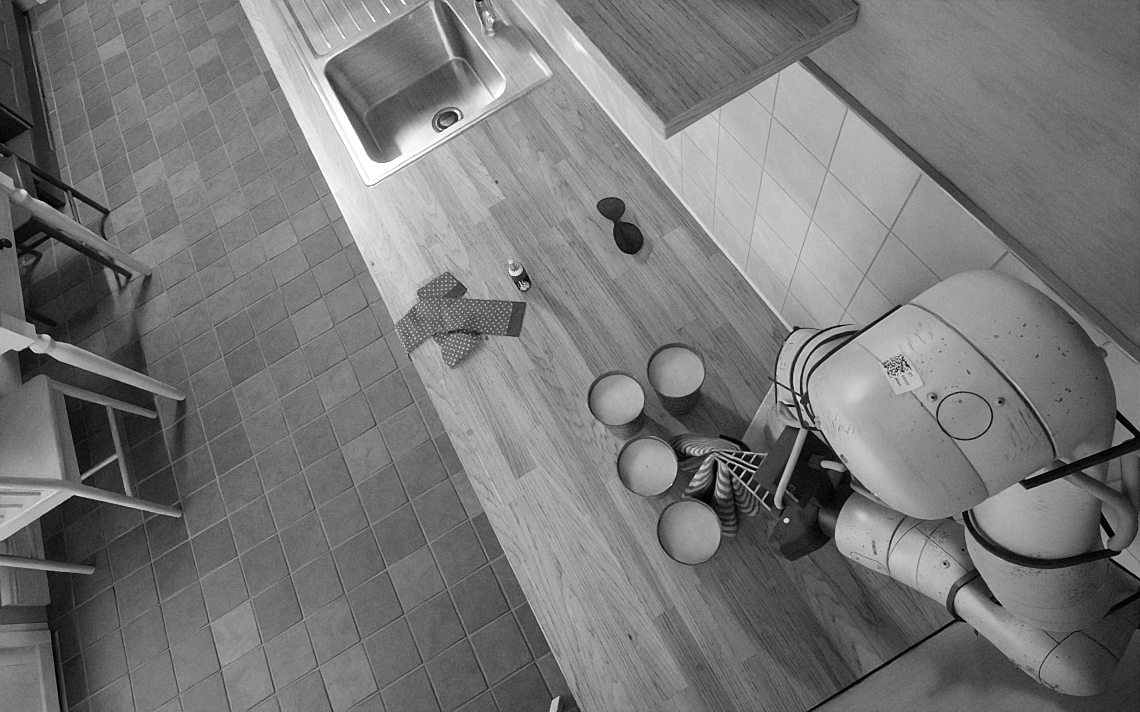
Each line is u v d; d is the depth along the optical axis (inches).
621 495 38.69
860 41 21.18
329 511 80.95
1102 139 15.52
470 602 72.83
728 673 33.88
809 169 27.84
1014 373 9.44
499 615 71.61
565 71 53.14
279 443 86.37
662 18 21.83
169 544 84.02
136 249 106.84
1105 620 16.49
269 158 108.36
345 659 73.42
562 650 36.05
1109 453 10.12
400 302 47.69
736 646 34.28
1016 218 19.30
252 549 81.19
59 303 105.76
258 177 107.30
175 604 80.55
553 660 68.63
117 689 77.86
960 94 18.65
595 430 40.62
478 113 53.29
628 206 46.63
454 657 70.92
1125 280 17.08
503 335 44.65
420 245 49.36
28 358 102.41
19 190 83.23
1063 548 13.00
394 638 73.15
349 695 71.77
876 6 19.71
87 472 81.33
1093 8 14.07
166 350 96.92
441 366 44.82
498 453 41.42
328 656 73.93
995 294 9.95
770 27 20.66
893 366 10.33
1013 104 17.23
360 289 93.47
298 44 61.91
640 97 20.72
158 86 122.74
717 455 29.84
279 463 85.17
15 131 114.60
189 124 116.40
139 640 79.74
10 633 77.43
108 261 100.35
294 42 62.09
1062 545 12.96
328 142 55.93
